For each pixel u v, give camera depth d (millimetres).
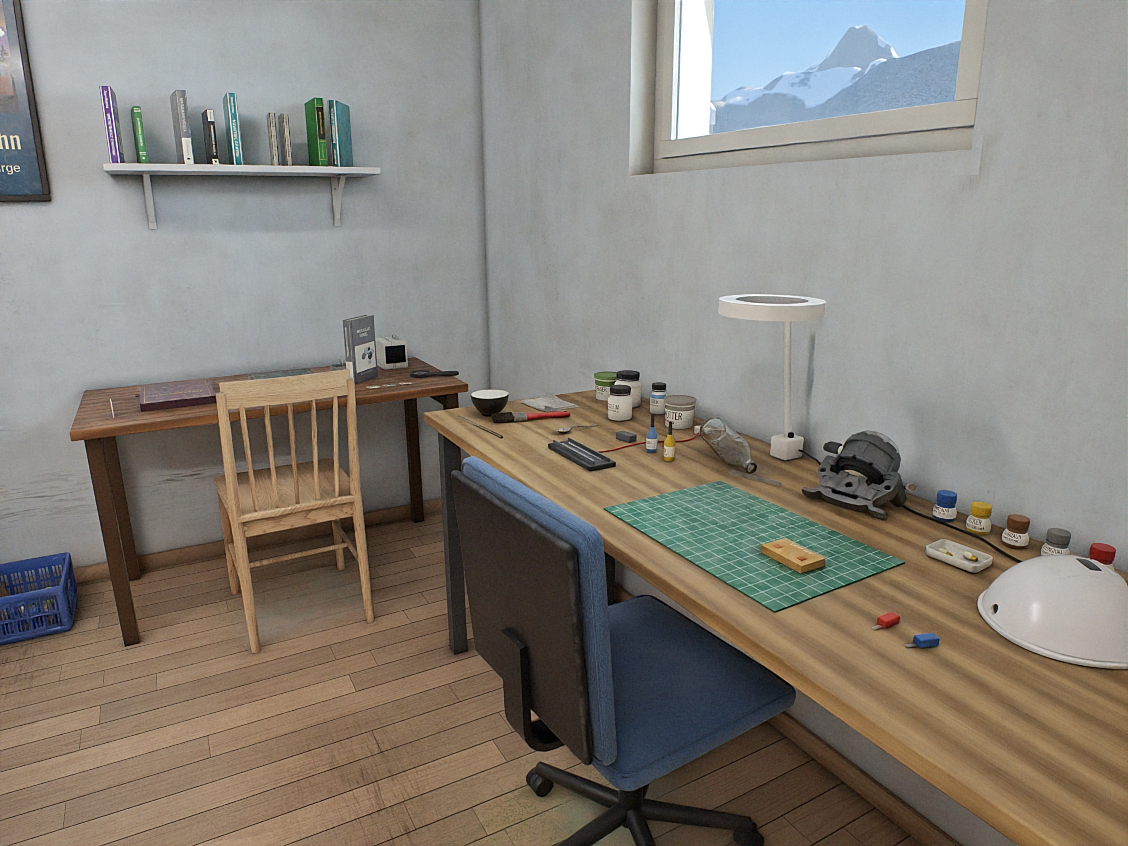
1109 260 1122
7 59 2255
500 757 1847
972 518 1295
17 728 1929
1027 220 1223
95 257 2516
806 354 1698
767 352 1808
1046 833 656
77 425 2142
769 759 1834
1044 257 1207
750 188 1780
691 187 1970
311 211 2833
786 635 985
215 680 2151
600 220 2385
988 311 1305
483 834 1610
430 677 2174
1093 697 845
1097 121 1107
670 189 2050
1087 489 1197
